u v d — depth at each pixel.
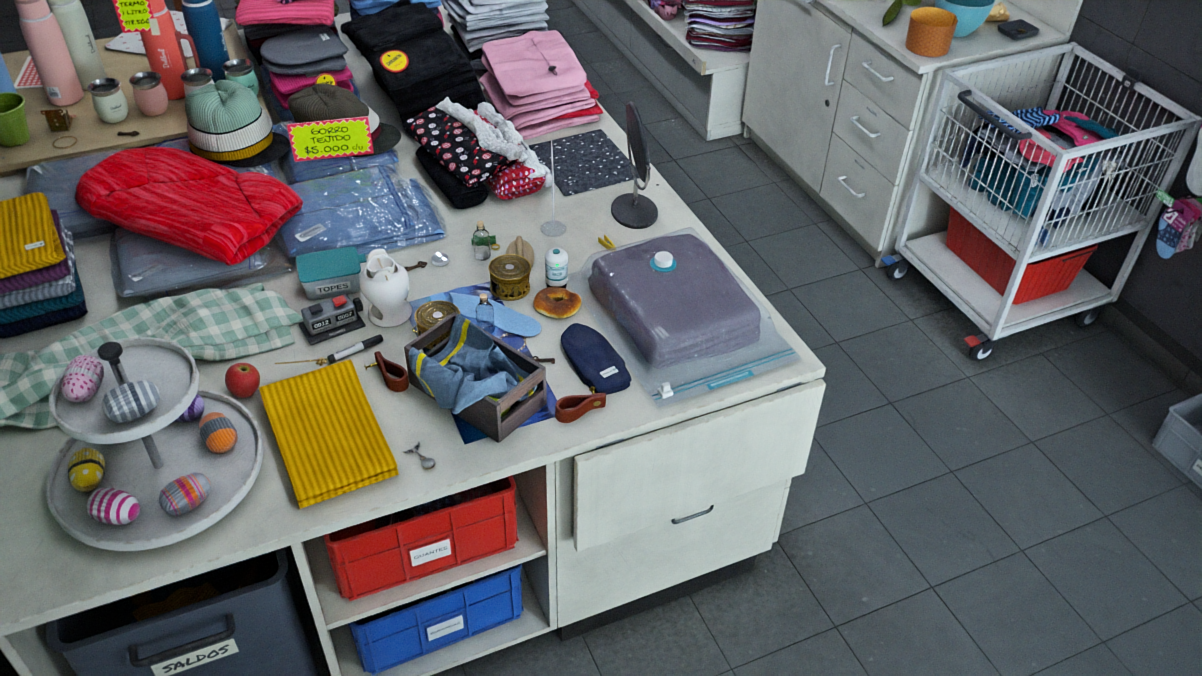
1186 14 2.874
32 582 1.733
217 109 2.526
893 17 3.289
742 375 2.135
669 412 2.064
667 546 2.411
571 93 2.852
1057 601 2.612
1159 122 3.045
